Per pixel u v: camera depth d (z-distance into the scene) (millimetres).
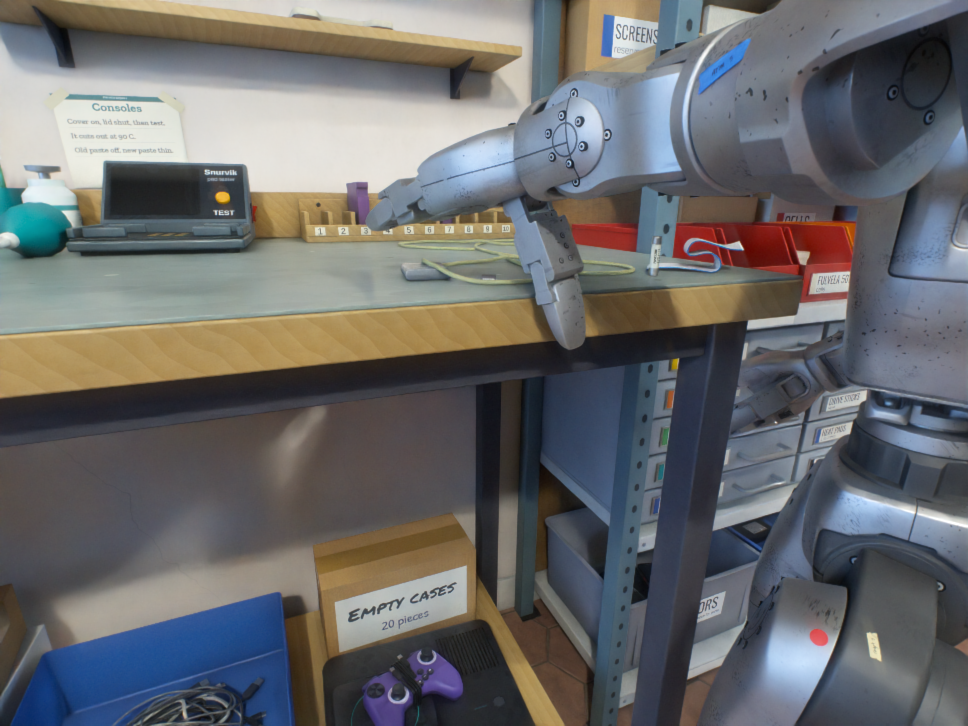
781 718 332
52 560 864
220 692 845
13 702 728
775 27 143
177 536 930
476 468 1079
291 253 589
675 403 509
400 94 859
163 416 312
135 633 831
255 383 327
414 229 788
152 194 660
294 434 958
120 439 850
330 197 833
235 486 944
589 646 1046
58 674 802
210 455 911
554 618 1246
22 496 821
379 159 875
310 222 827
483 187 296
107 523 880
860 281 332
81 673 816
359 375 351
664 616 561
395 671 796
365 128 853
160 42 723
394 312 308
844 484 375
